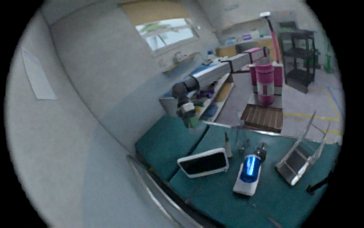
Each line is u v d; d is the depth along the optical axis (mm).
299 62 888
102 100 990
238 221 191
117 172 438
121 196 267
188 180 496
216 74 516
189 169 456
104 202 168
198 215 574
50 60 304
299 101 757
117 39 974
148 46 1321
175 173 605
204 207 326
